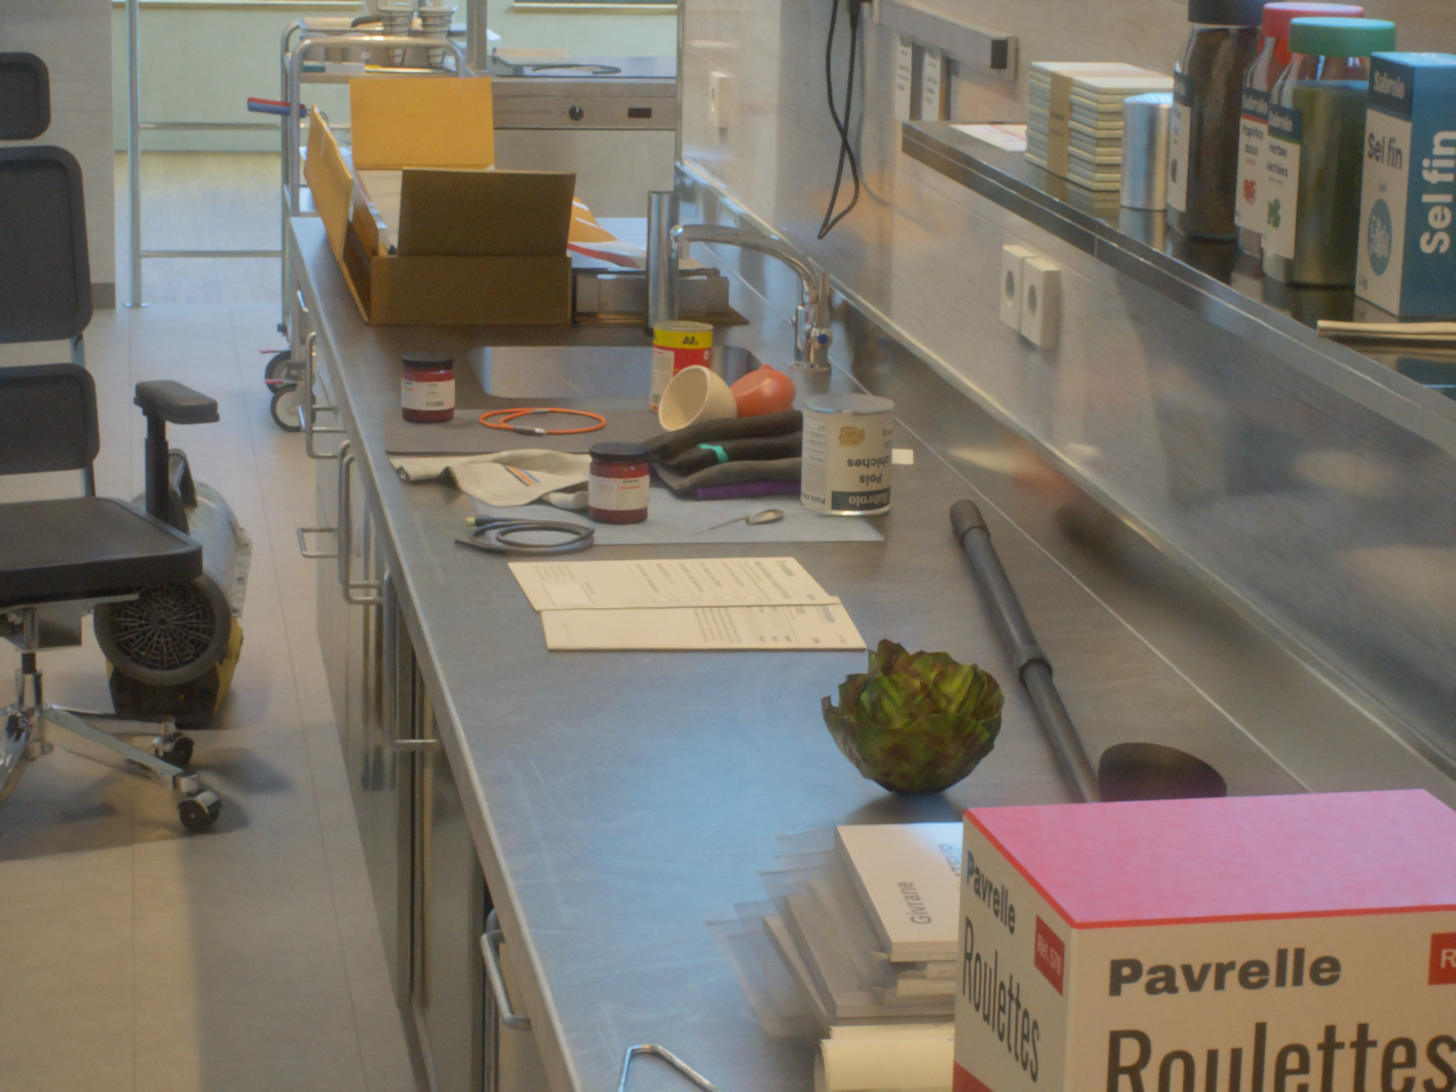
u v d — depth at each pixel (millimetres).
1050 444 3812
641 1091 2238
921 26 4269
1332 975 990
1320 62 2630
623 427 4375
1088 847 1038
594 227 5740
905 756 2820
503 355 4959
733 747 3007
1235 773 2966
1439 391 2130
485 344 4963
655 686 3195
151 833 5700
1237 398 3163
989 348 4078
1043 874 1012
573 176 5001
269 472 8489
